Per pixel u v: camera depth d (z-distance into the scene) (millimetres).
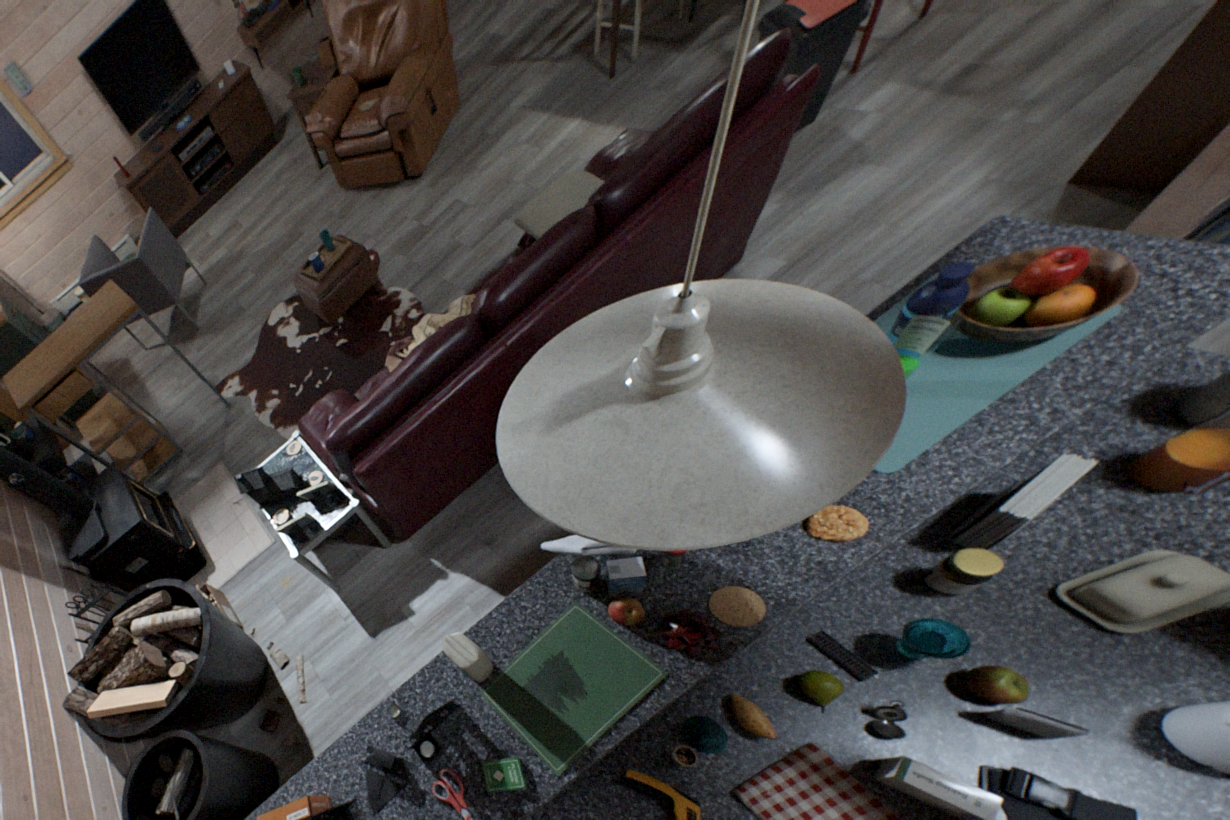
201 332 4806
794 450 568
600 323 746
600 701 1203
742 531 569
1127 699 1085
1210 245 1183
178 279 4660
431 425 2228
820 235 2749
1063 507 1233
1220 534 1141
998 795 1075
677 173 2233
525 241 2817
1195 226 2065
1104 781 1052
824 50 2769
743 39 369
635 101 3729
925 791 1052
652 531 600
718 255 2626
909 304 1174
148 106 5258
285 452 2900
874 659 1226
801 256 2738
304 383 3905
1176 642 1097
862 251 2628
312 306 3914
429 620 2654
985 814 1017
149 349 5040
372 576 2912
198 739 2147
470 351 2230
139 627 2383
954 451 1174
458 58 4935
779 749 1216
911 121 2831
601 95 3903
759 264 2810
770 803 1178
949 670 1178
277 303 4516
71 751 2200
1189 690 1067
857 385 580
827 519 1181
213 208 5754
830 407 574
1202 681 1067
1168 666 1087
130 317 3369
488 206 3911
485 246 3740
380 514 2568
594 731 1182
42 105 5004
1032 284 1149
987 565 1140
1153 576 1099
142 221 5878
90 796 2128
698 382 594
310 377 3907
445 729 1314
